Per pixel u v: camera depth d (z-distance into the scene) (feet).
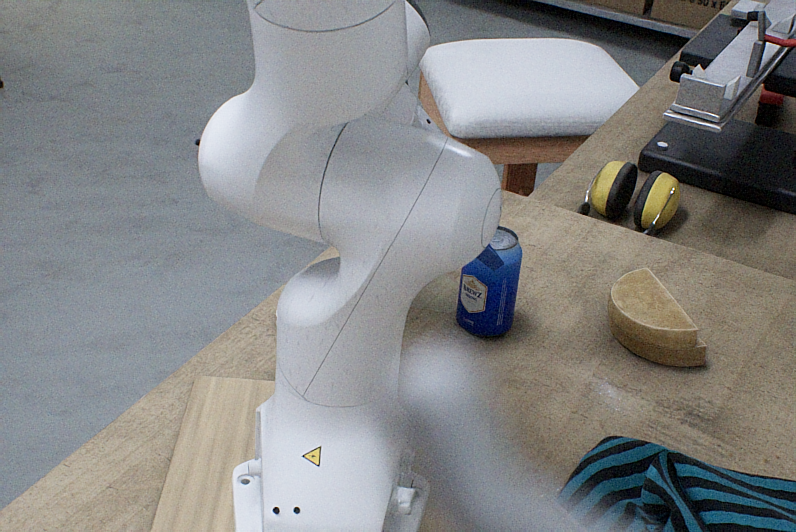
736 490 3.918
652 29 15.827
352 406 3.484
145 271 10.254
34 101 12.798
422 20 3.833
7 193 11.175
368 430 3.529
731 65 5.947
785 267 5.904
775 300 5.036
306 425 3.512
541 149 8.807
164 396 4.237
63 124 12.410
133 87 13.269
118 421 4.111
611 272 5.130
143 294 9.966
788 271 5.875
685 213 6.289
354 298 3.245
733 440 4.259
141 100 13.013
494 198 3.124
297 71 2.790
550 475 4.034
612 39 15.449
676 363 4.582
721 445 4.231
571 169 6.619
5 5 14.924
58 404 8.739
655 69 14.718
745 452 4.210
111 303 9.829
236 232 10.886
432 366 0.238
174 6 15.341
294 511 3.433
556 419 4.281
